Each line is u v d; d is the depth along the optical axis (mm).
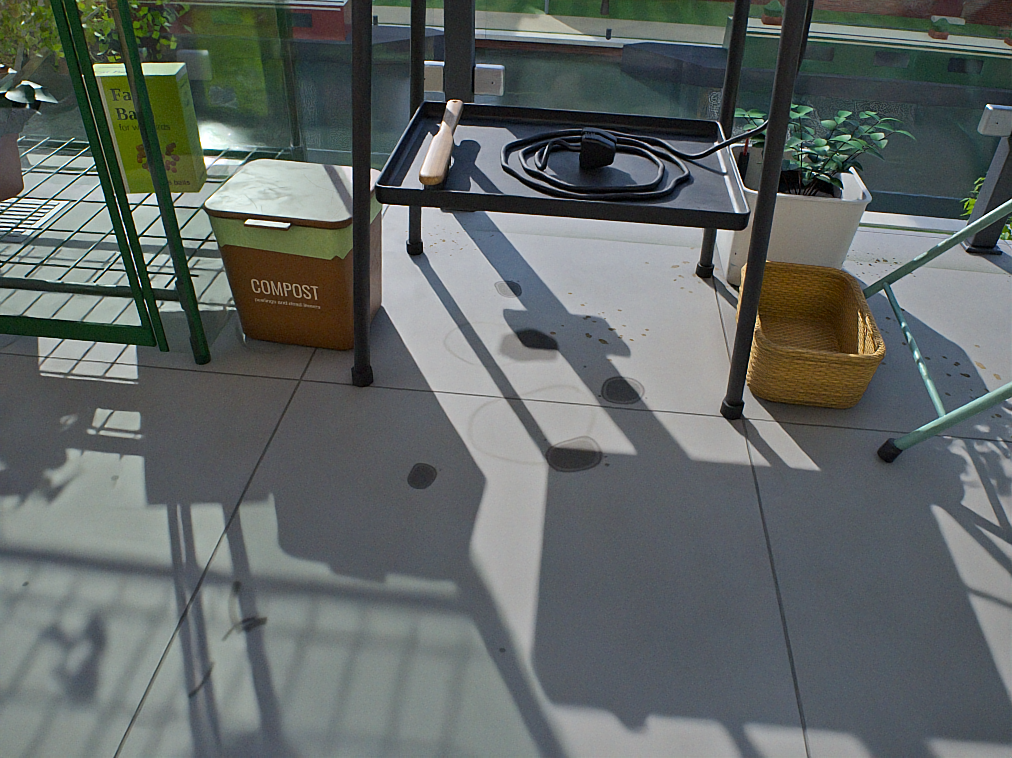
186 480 916
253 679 718
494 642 760
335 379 1076
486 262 1344
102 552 827
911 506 921
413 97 1174
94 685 705
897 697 723
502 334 1175
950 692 727
